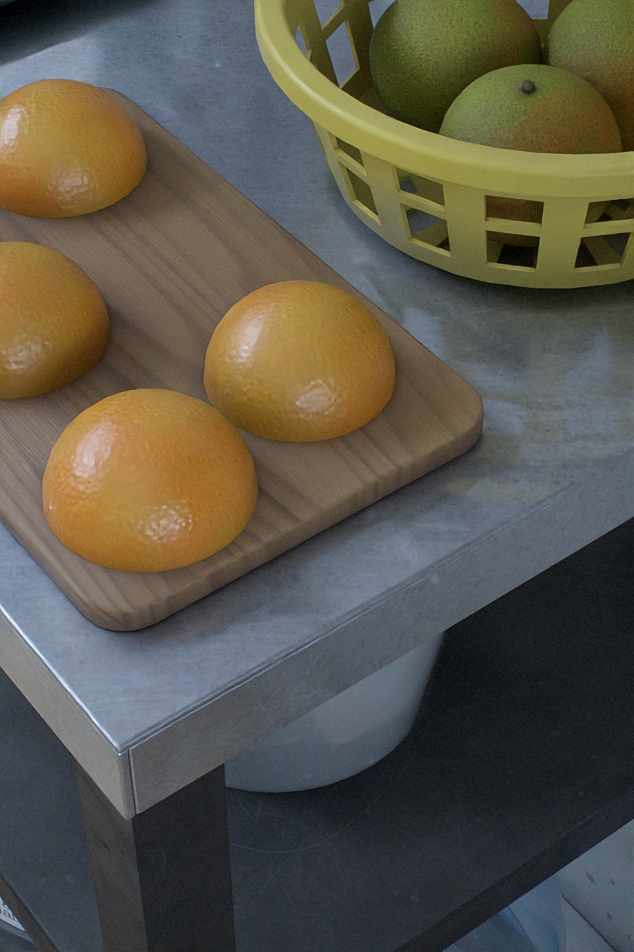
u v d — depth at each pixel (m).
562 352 0.735
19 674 0.661
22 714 0.939
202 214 0.776
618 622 0.980
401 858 0.880
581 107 0.734
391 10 0.801
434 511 0.676
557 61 0.783
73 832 0.890
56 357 0.697
